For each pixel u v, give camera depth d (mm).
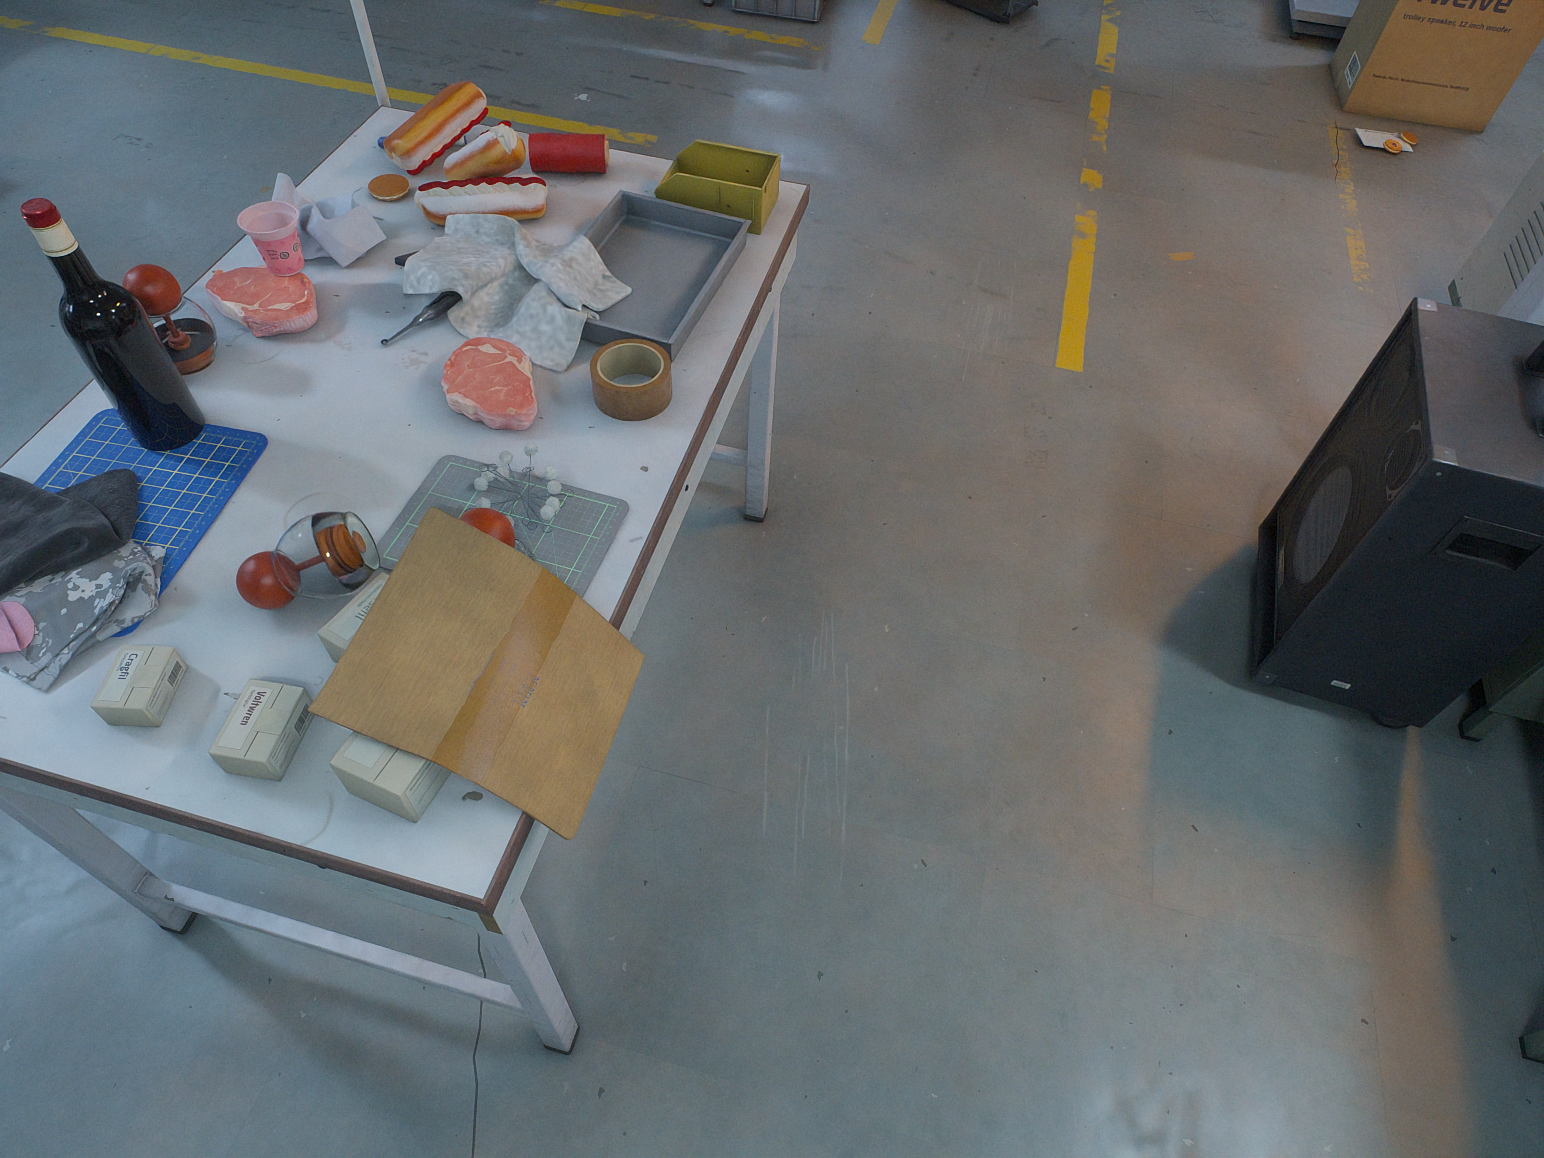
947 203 2927
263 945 1544
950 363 2478
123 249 2619
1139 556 2113
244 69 3237
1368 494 1642
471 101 1537
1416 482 1440
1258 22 3800
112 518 1063
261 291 1289
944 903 1632
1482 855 1725
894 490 2201
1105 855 1695
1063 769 1793
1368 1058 1512
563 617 974
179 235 2667
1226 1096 1471
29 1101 1400
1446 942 1628
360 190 1500
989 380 2445
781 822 1707
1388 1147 1438
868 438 2300
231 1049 1452
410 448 1172
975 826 1718
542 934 1573
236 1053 1449
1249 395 2452
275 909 1579
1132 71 3502
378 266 1386
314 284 1355
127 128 2986
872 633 1960
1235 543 2148
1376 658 1729
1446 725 1886
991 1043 1502
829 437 2296
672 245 1440
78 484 1101
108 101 3077
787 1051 1483
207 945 1541
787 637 1945
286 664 983
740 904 1616
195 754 919
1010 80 3421
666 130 3115
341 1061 1449
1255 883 1676
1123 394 2434
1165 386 2459
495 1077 1444
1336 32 3666
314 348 1274
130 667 933
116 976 1507
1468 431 1444
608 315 1335
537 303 1279
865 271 2701
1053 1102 1456
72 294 996
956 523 2149
